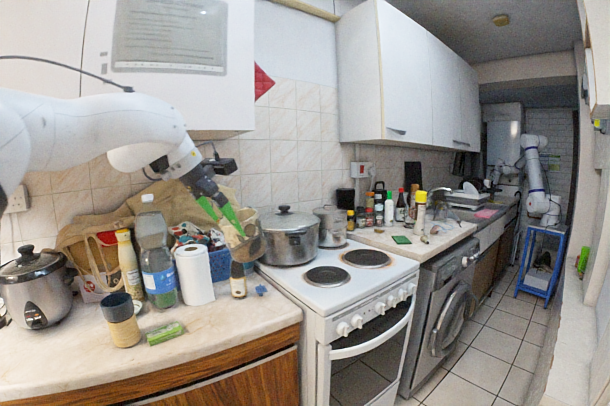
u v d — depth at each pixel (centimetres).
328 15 116.5
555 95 182.3
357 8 108.9
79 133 21.6
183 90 61.9
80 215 73.4
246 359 63.6
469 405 100.5
